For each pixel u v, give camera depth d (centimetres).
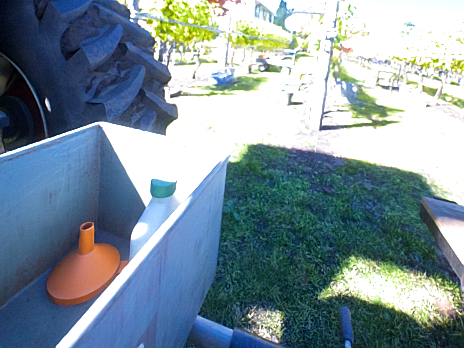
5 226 37.3
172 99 379.0
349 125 341.3
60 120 77.1
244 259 114.8
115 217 53.0
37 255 42.6
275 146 248.0
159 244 24.4
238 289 102.1
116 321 20.4
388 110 459.5
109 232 53.8
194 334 51.5
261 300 99.3
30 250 41.4
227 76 555.9
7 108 96.0
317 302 100.8
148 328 25.6
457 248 61.7
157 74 99.6
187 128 266.4
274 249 123.7
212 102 381.5
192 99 386.2
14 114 95.5
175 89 416.3
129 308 21.9
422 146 291.9
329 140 277.2
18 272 40.0
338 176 200.5
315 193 175.3
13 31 78.5
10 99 96.3
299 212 152.6
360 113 415.7
